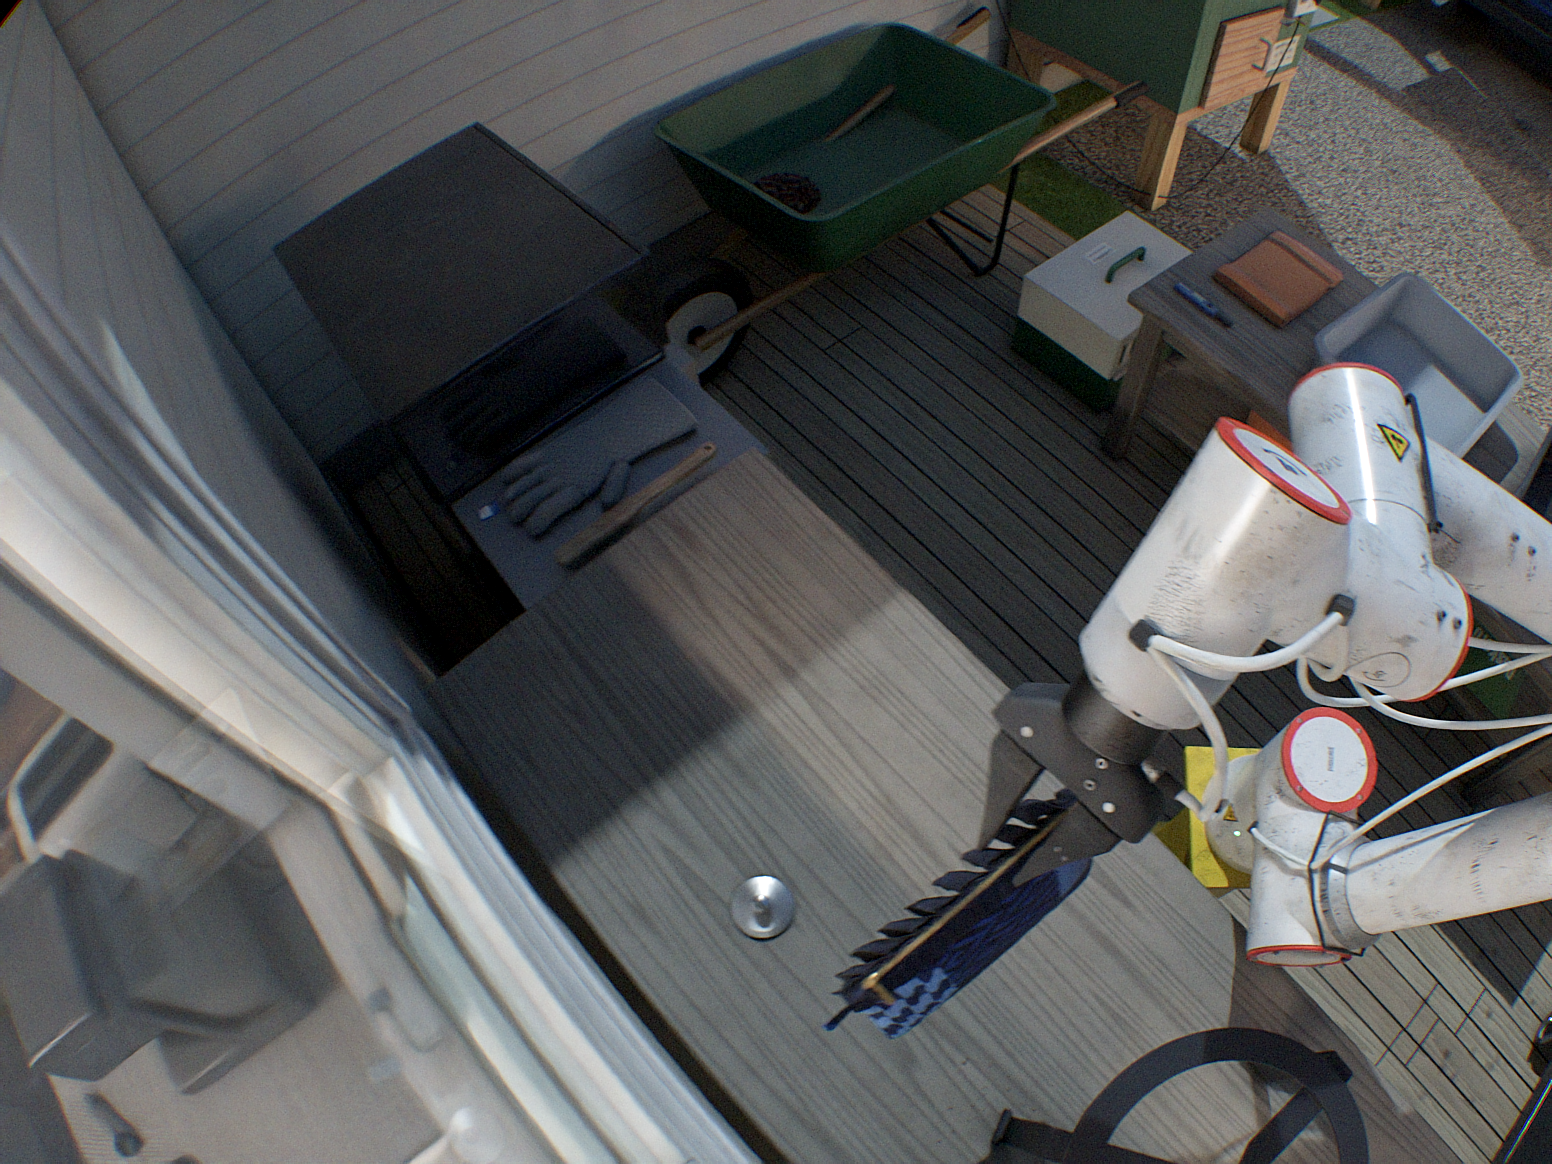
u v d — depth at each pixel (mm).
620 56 1898
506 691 1105
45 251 455
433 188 1302
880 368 2466
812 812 1045
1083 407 2415
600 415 1315
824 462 2334
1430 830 737
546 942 812
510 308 1164
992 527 2254
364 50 1428
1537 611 521
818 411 2403
